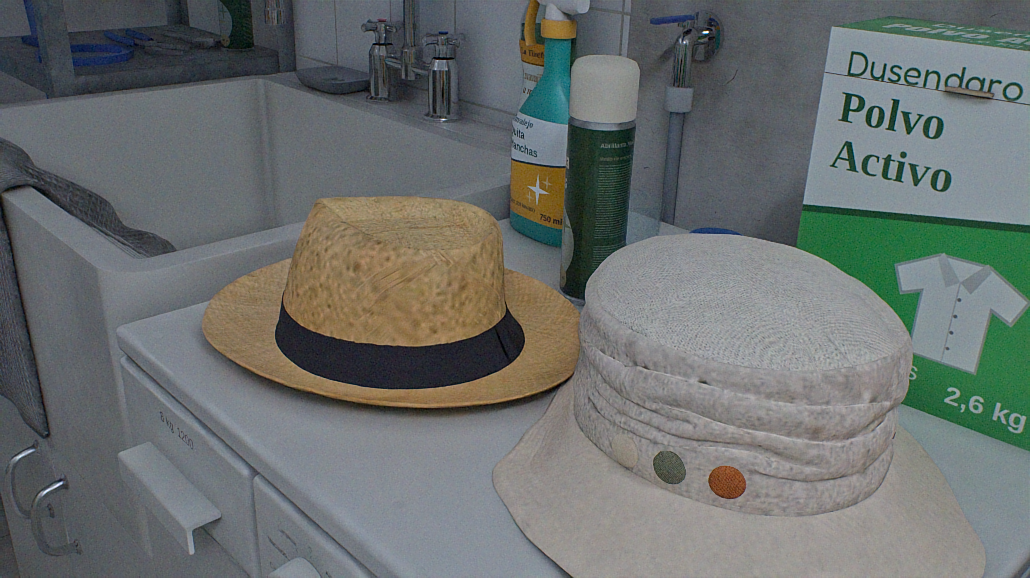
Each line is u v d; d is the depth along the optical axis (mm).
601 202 755
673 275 511
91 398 877
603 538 481
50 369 965
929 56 580
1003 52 551
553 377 660
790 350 450
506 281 803
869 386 450
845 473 467
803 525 467
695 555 460
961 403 628
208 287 799
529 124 898
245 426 603
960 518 518
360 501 534
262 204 1573
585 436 540
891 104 605
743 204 1001
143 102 1380
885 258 636
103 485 927
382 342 648
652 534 474
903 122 603
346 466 566
